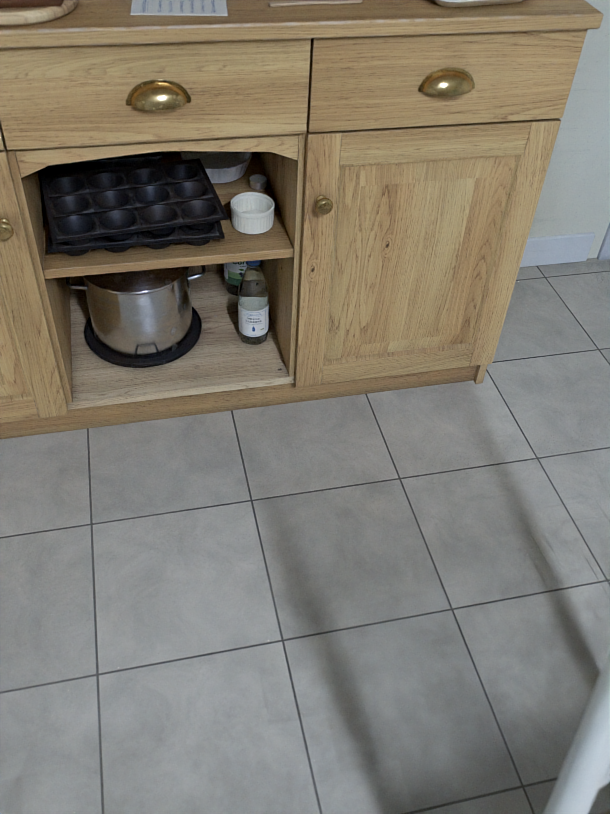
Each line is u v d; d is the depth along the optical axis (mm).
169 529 1586
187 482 1676
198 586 1495
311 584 1511
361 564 1549
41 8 1141
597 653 1437
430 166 1463
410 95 1347
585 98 1989
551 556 1586
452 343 1807
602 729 601
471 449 1786
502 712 1348
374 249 1561
